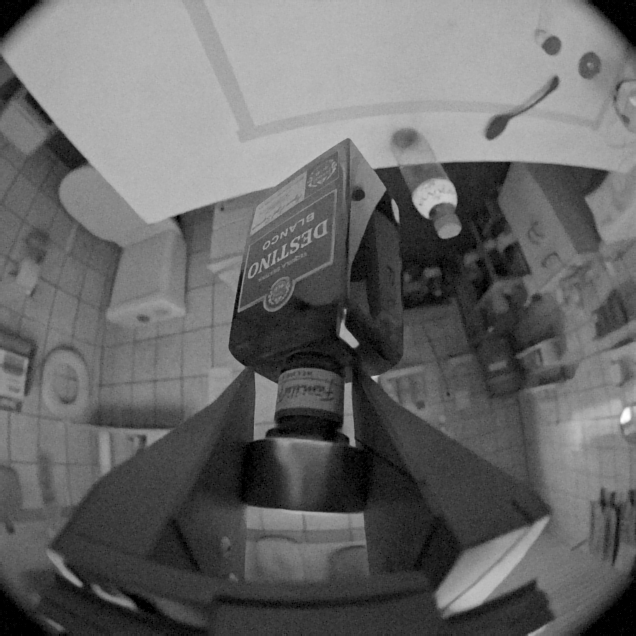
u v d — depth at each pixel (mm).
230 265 885
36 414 787
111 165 373
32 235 809
